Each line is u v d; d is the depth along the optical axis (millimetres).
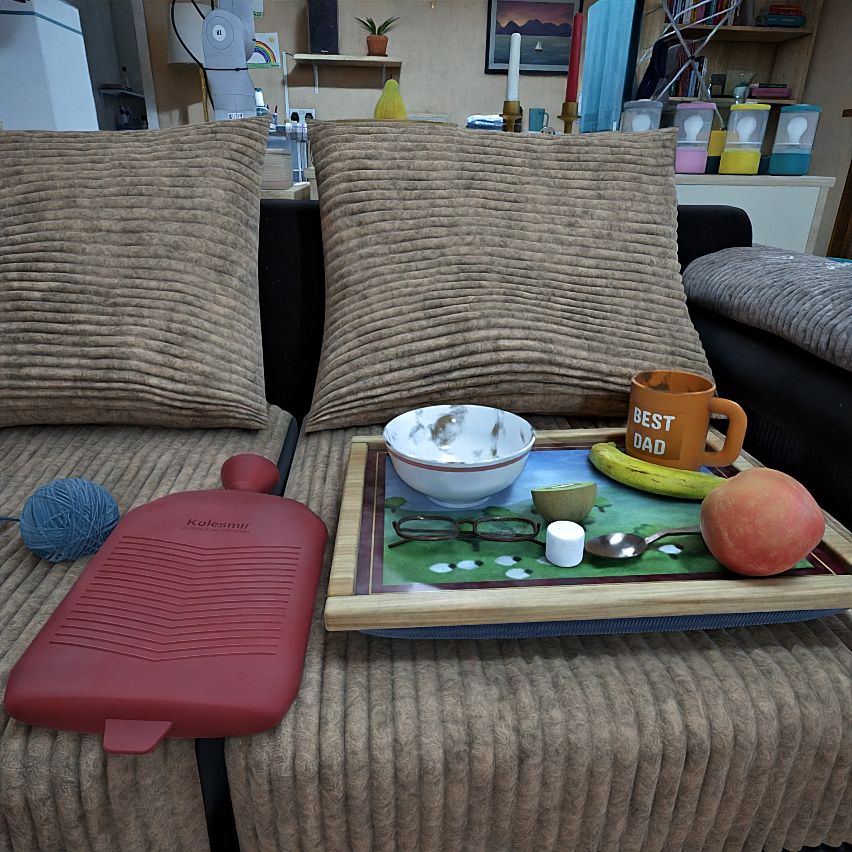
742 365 882
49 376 768
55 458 783
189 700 401
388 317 824
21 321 775
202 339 808
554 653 478
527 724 426
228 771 440
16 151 837
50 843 418
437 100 3750
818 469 793
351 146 892
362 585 484
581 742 426
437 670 462
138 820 429
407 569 503
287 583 514
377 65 3601
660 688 448
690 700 440
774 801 457
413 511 590
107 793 413
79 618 454
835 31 3349
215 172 868
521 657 475
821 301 764
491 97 3767
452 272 830
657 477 595
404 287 833
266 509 601
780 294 827
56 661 418
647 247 895
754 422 927
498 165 897
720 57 3750
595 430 745
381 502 607
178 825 448
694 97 3554
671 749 431
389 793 424
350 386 812
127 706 397
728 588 458
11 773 402
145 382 777
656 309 878
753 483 460
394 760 420
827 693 449
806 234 1262
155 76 3584
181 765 432
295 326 1036
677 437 623
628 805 450
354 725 421
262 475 670
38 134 864
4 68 1179
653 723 434
